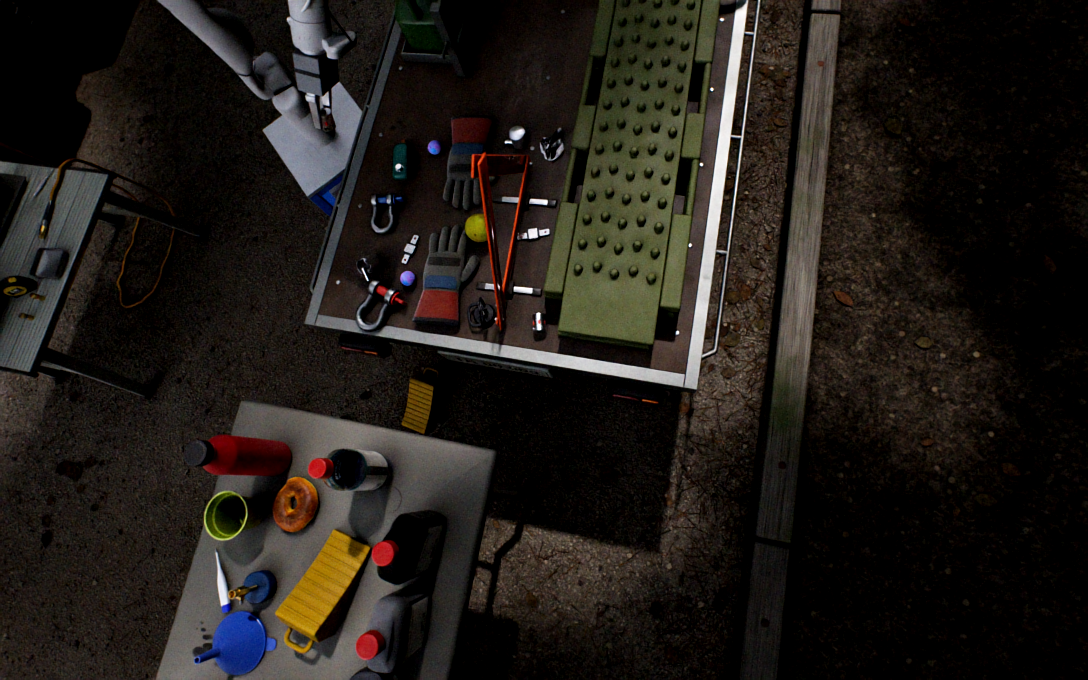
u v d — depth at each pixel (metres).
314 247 2.250
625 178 1.355
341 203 1.553
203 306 2.261
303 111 1.659
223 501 1.195
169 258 2.342
